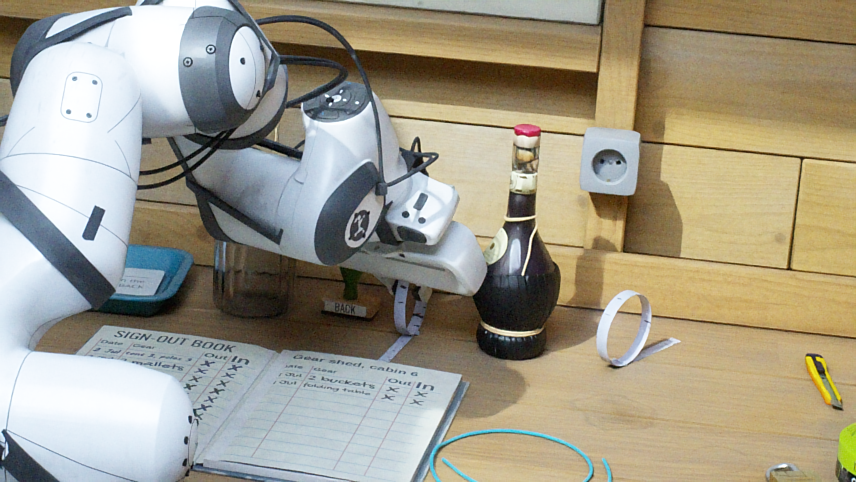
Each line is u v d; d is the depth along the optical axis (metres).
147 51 1.640
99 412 1.464
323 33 2.371
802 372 2.235
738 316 2.349
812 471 1.946
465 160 2.458
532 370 2.198
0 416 1.467
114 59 1.587
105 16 1.663
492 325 2.216
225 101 1.635
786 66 2.364
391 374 2.132
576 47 2.327
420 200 2.108
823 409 2.142
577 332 2.310
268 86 1.793
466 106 2.439
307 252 2.006
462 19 2.358
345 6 2.388
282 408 2.036
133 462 1.462
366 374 2.127
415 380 2.123
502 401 2.121
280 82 1.840
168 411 1.477
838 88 2.361
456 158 2.459
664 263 2.347
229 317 2.295
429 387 2.108
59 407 1.467
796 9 2.346
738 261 2.435
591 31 2.336
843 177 2.388
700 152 2.408
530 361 2.222
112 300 2.269
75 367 1.493
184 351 2.165
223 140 1.785
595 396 2.141
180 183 2.525
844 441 1.978
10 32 2.510
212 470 1.920
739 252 2.432
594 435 2.049
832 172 2.388
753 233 2.423
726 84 2.381
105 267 1.534
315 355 2.170
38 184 1.528
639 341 2.246
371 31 2.361
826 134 2.377
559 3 2.358
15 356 1.502
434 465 1.963
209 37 1.631
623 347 2.275
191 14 1.651
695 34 2.372
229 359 2.152
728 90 2.383
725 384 2.191
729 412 2.121
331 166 2.005
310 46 2.452
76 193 1.528
